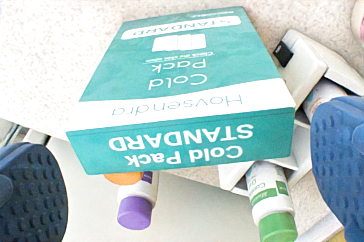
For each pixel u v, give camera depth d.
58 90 0.448
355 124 0.052
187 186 0.624
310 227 0.516
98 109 0.212
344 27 0.379
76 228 0.448
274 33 0.390
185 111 0.195
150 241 0.488
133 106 0.209
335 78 0.307
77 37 0.394
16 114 0.478
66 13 0.371
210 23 0.324
